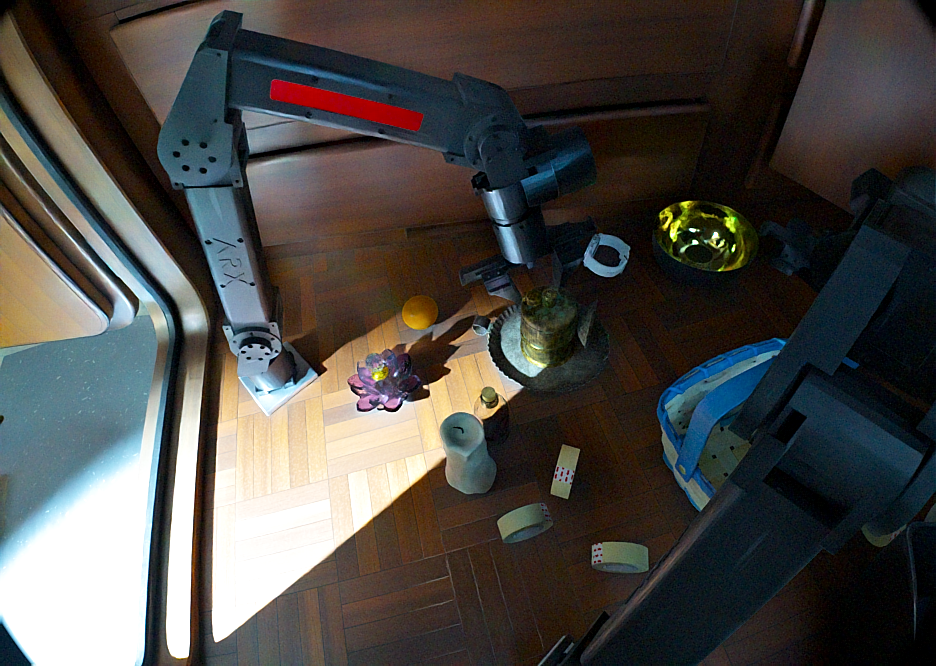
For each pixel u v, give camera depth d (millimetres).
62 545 738
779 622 424
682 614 251
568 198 733
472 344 671
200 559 526
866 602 364
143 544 513
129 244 622
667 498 515
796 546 208
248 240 455
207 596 499
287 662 453
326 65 354
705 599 241
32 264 600
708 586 239
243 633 473
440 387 634
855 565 442
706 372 484
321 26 517
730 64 591
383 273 776
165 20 492
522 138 425
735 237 685
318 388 654
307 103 366
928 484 168
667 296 684
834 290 191
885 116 450
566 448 514
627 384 606
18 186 534
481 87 429
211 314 742
